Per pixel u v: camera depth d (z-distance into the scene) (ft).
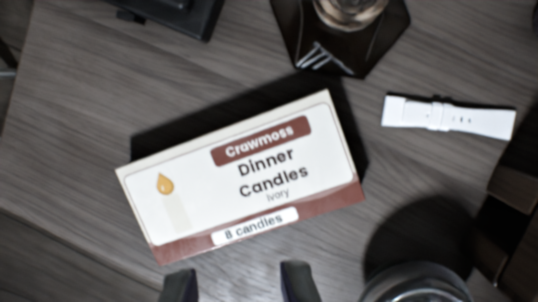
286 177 0.906
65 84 1.008
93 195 1.066
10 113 1.044
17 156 1.070
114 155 1.034
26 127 1.047
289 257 1.040
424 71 0.903
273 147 0.895
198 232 0.960
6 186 1.094
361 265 1.022
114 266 3.208
